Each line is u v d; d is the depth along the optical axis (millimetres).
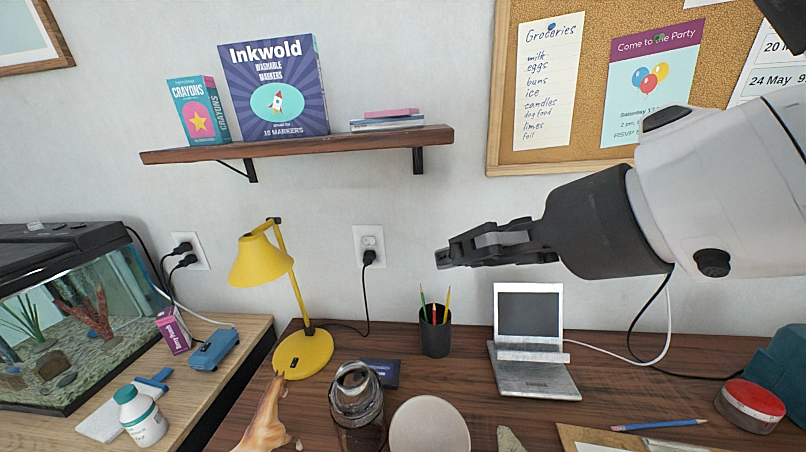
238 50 413
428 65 488
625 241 149
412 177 575
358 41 488
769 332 599
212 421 581
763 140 108
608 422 464
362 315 753
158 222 725
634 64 434
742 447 417
